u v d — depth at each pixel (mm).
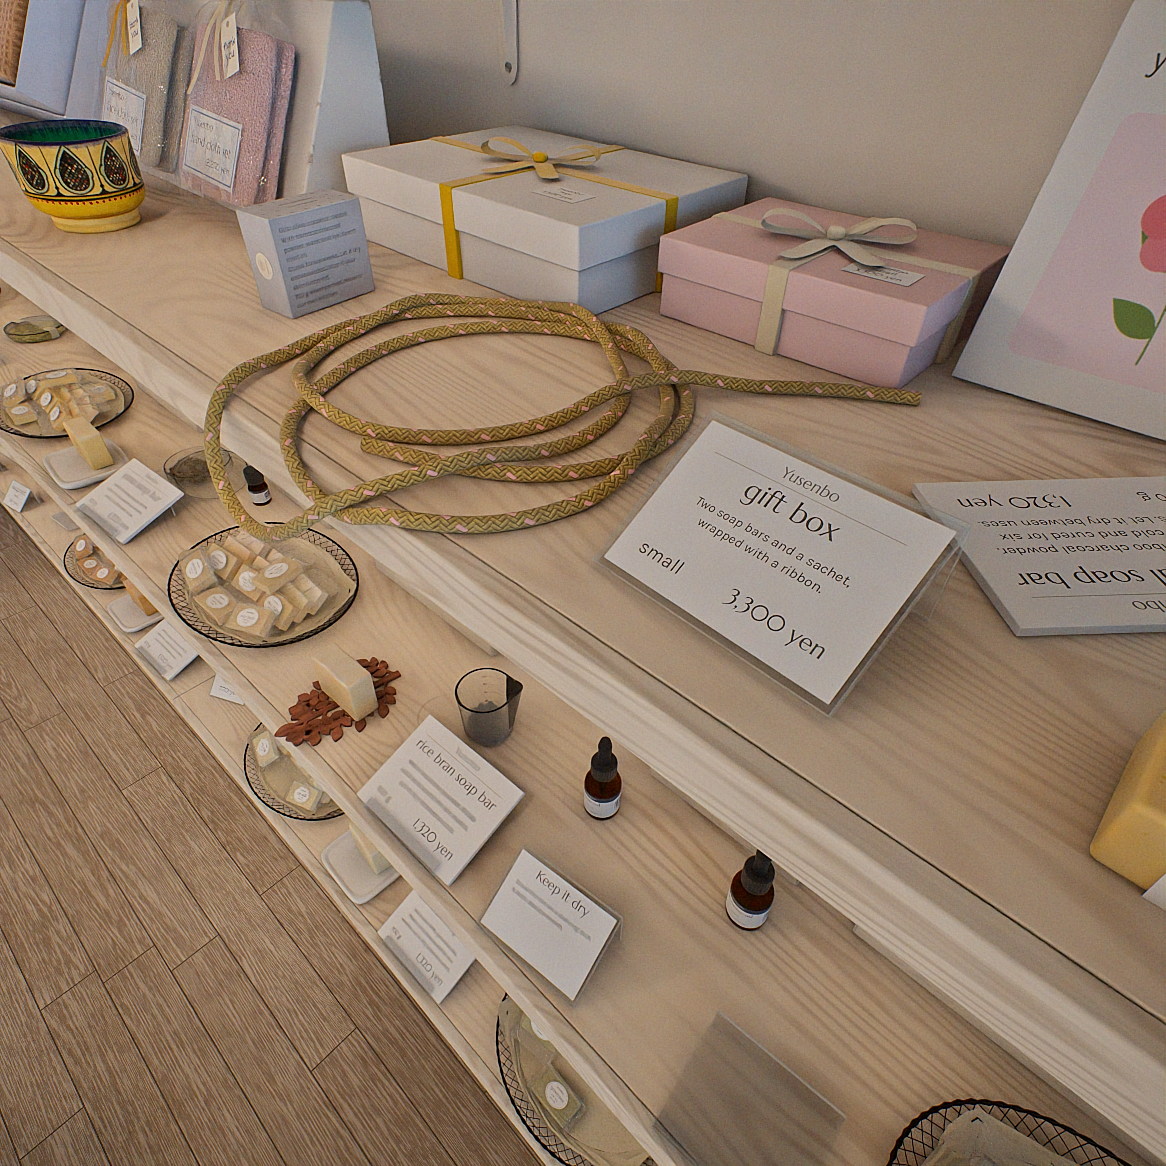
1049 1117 499
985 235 485
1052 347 404
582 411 391
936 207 497
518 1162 1384
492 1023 914
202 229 630
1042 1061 198
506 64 678
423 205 542
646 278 527
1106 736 243
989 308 419
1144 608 282
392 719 751
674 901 614
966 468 365
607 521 327
